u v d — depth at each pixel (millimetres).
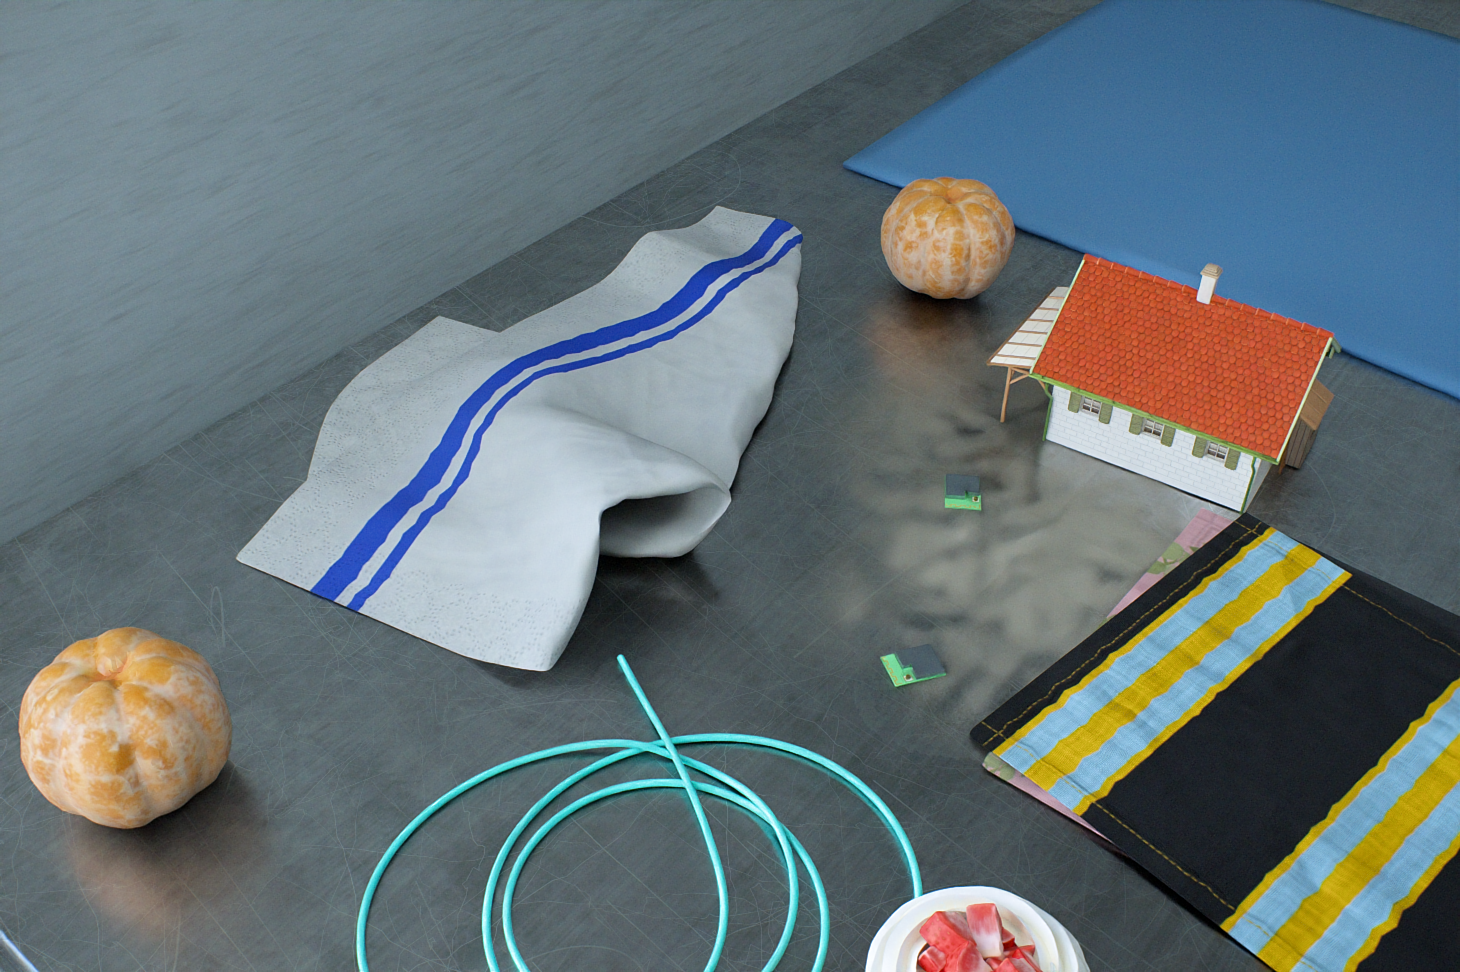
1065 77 960
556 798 507
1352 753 519
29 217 631
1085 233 802
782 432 668
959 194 728
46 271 648
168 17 644
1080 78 959
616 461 577
